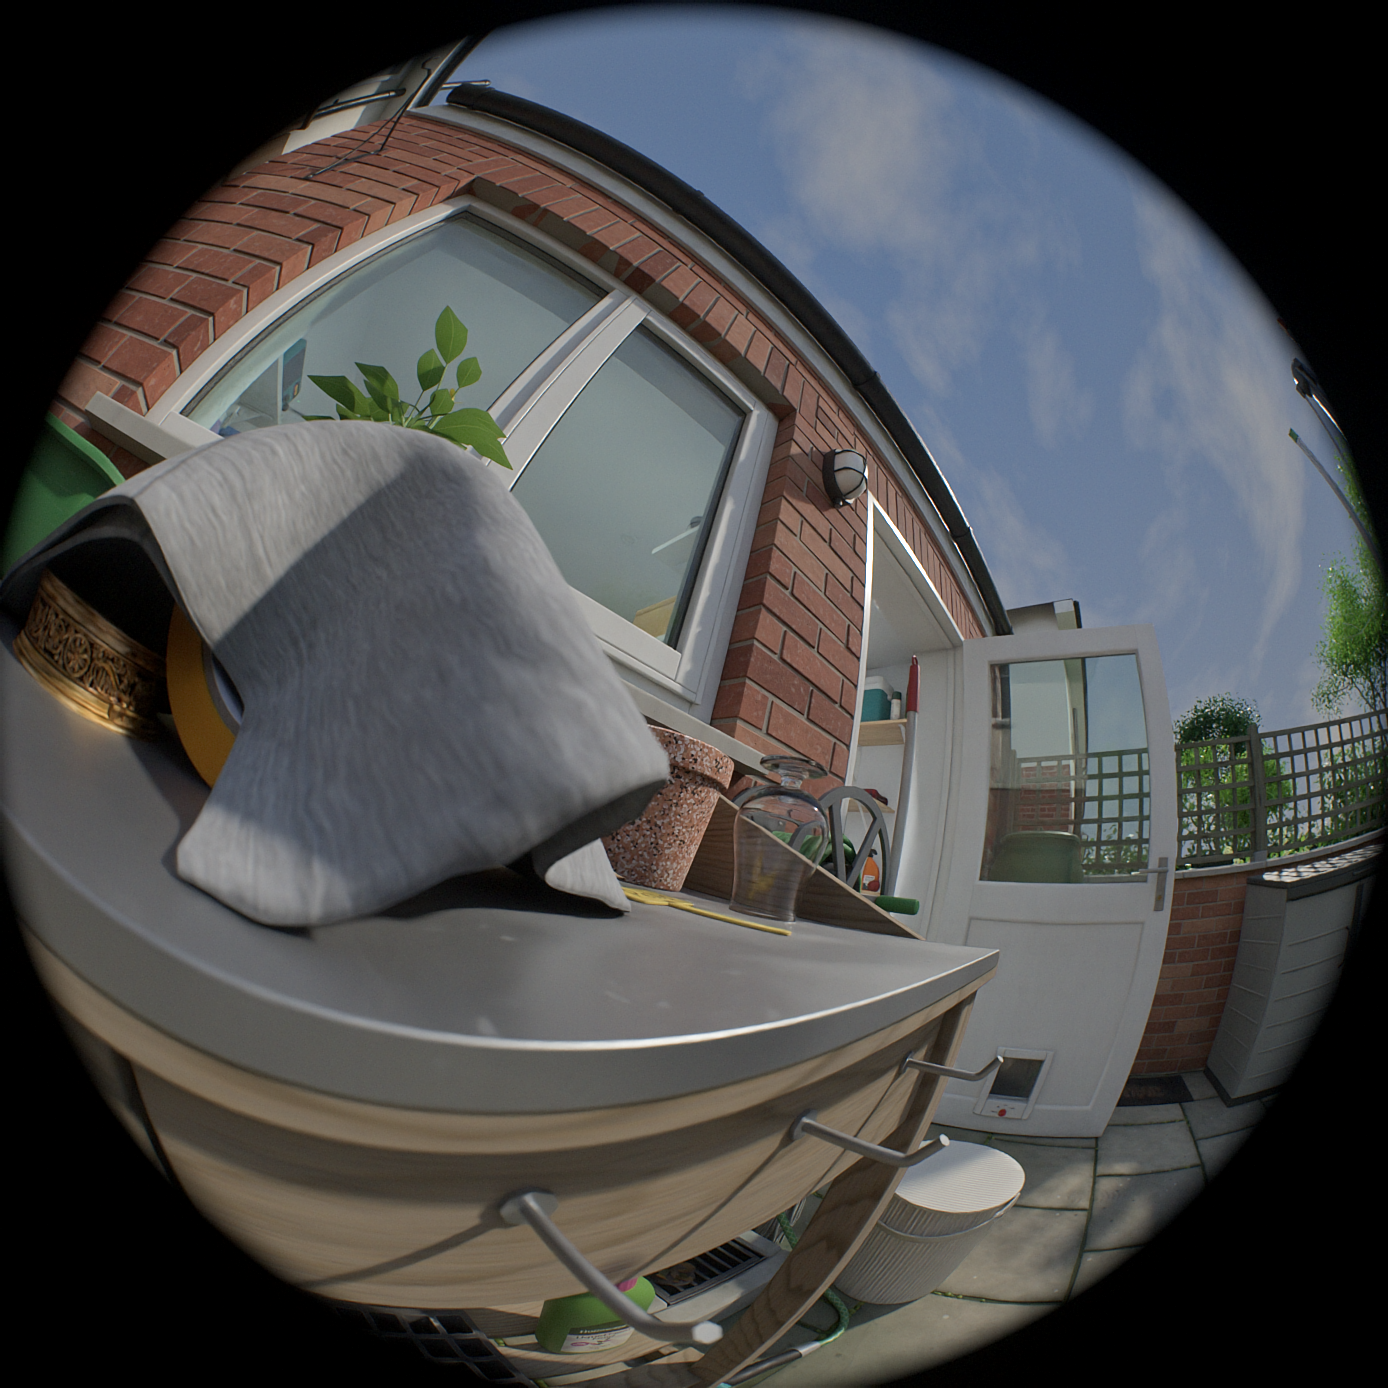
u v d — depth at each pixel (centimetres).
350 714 6.3
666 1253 6.1
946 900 142.6
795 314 111.5
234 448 5.1
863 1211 14.5
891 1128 16.2
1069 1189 32.2
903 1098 16.9
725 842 44.4
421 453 10.0
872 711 244.8
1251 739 100.9
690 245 83.0
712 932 17.4
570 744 5.9
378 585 8.9
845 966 13.8
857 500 119.8
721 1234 7.6
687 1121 5.3
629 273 72.8
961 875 142.9
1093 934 98.5
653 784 7.9
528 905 12.6
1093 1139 51.1
